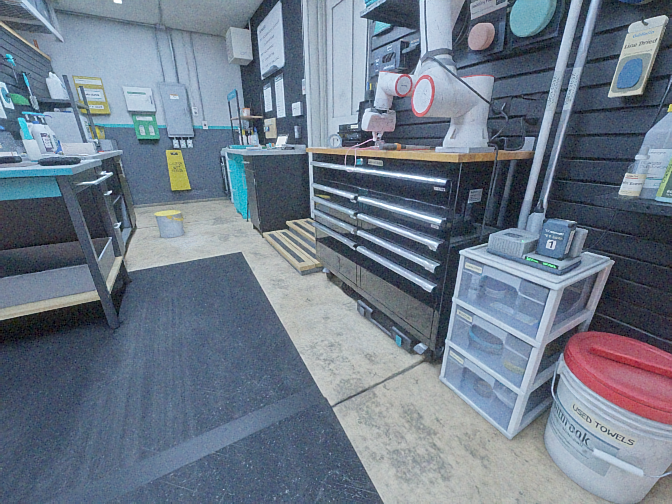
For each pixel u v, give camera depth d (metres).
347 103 2.468
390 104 1.272
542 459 0.940
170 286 2.071
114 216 2.365
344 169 1.498
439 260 1.085
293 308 1.798
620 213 0.950
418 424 1.058
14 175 1.192
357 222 1.541
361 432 1.030
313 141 2.846
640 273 0.934
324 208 1.858
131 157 4.328
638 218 0.914
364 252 1.479
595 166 0.983
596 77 0.939
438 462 0.933
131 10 3.532
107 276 1.710
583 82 0.970
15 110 2.470
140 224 3.652
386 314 1.463
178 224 3.163
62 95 2.936
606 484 0.813
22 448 0.978
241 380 1.252
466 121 0.941
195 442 0.994
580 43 0.894
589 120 0.974
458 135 0.958
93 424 1.060
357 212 1.523
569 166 1.047
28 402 1.151
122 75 3.992
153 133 4.308
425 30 0.842
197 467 0.918
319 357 1.389
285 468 0.914
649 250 0.906
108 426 1.052
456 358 1.150
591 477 0.833
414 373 1.290
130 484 0.873
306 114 2.873
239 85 4.726
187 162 4.708
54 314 1.740
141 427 1.048
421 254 1.179
